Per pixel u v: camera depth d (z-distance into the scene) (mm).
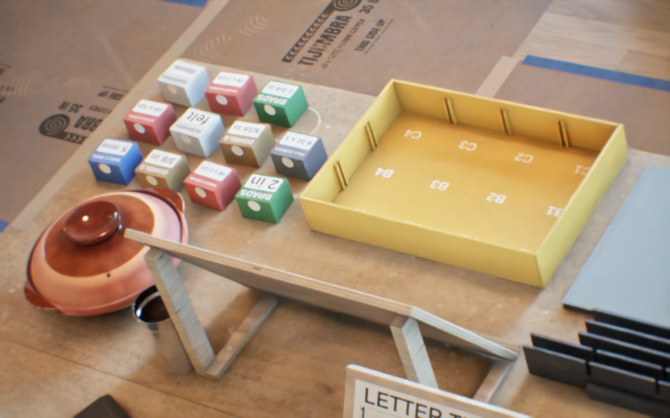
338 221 2646
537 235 2566
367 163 2773
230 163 2862
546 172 2658
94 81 4621
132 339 2625
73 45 4766
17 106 4627
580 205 2534
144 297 2534
